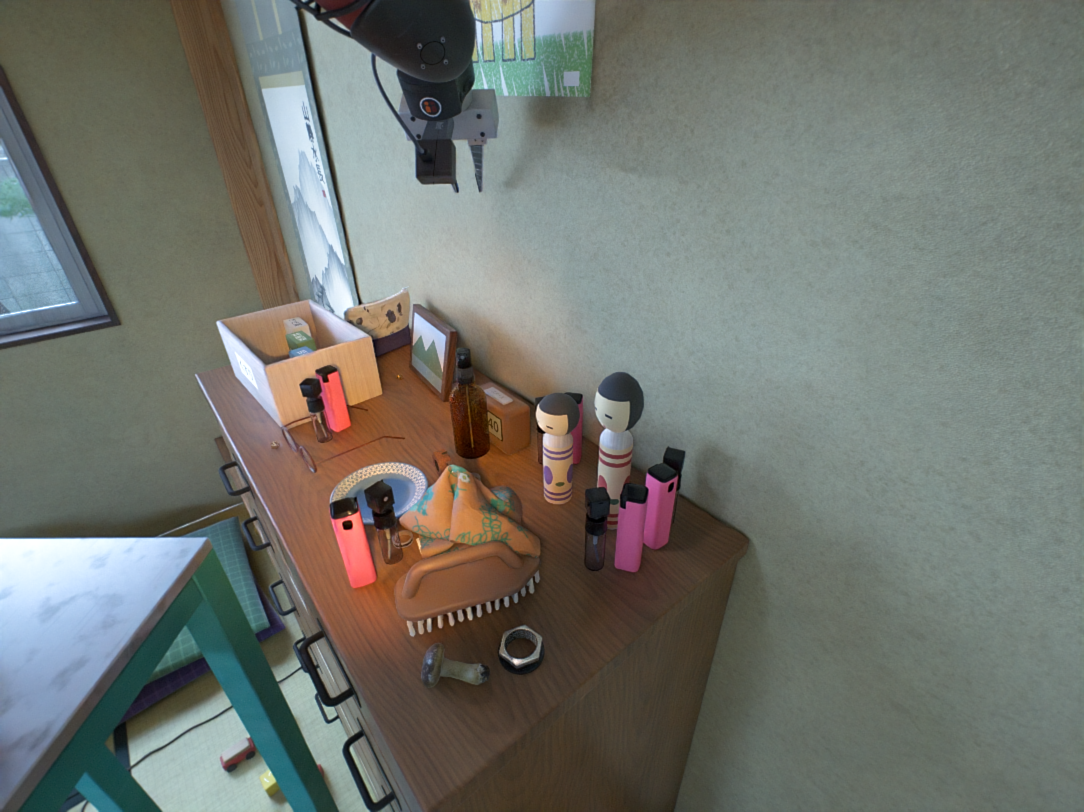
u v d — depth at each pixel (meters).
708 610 0.620
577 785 0.565
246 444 0.772
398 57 0.417
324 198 1.304
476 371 0.969
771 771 0.712
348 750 0.641
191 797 1.243
